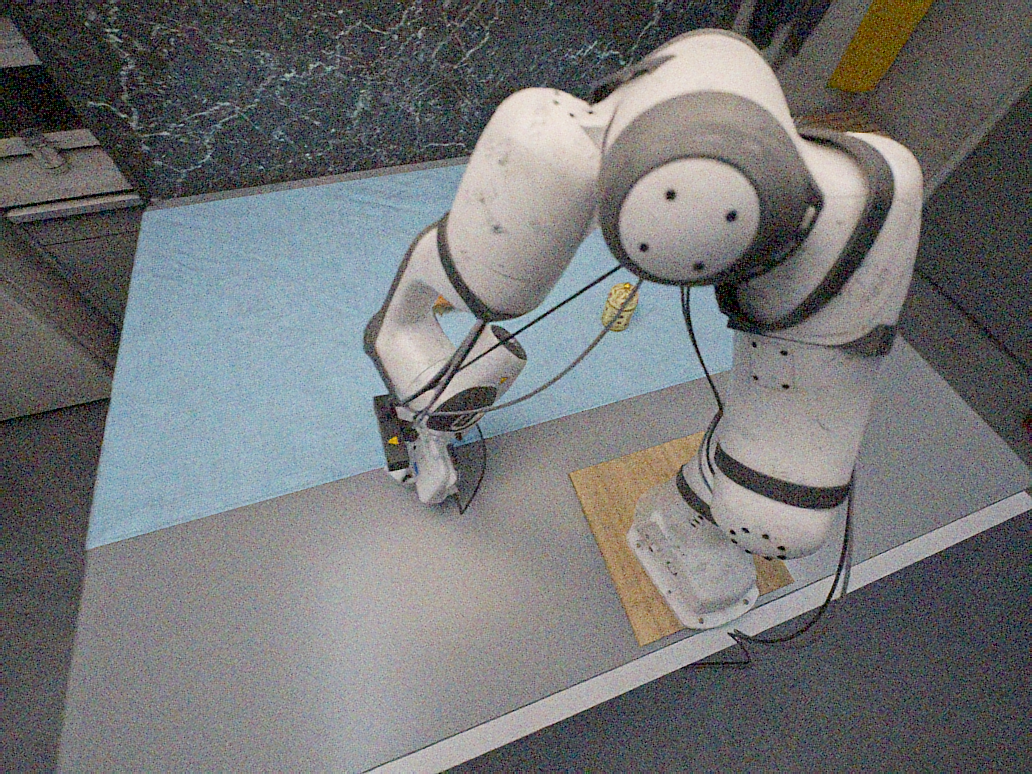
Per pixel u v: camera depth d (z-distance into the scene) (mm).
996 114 2022
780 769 1277
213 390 849
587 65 1220
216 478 757
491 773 1243
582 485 775
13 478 1622
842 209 255
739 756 1290
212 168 1126
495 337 589
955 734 1339
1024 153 1975
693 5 1178
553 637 654
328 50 1007
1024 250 2053
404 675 620
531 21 1090
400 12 992
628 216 233
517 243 324
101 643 620
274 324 943
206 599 658
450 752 579
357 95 1100
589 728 1310
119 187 1233
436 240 376
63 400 1710
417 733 585
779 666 1420
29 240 1295
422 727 589
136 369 866
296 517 730
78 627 629
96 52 882
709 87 221
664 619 666
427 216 1160
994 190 2106
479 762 1255
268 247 1069
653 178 217
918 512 786
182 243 1063
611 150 240
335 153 1195
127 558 682
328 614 656
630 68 278
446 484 669
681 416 871
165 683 600
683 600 673
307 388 862
